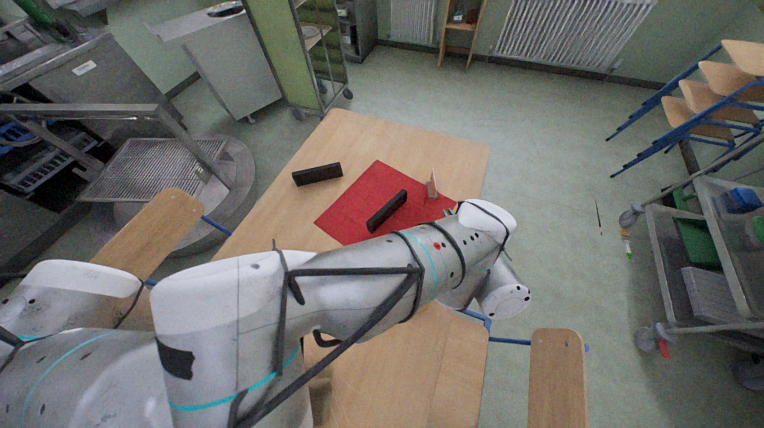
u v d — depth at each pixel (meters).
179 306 0.162
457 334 0.932
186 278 0.172
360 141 1.080
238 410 0.169
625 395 1.177
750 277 0.960
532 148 2.055
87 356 0.226
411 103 2.424
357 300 0.218
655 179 1.850
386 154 1.033
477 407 0.815
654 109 2.274
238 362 0.170
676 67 2.249
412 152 1.035
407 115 2.328
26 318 0.311
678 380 1.202
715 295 1.141
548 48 2.479
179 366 0.163
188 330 0.162
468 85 2.558
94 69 1.607
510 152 2.038
